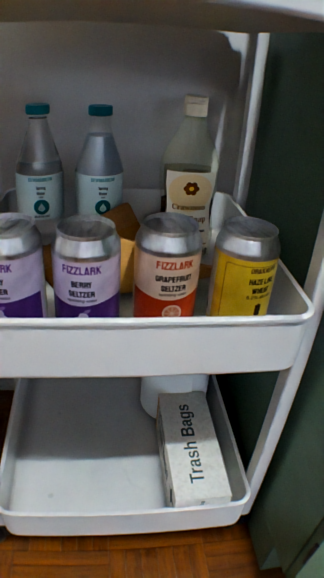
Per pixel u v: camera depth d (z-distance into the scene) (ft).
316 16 0.834
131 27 1.906
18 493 1.966
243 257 1.307
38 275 1.309
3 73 1.939
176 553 2.000
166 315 1.392
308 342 1.428
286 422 1.744
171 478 1.866
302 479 1.560
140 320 1.193
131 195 2.188
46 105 1.633
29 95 2.017
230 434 2.150
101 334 1.210
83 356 1.244
